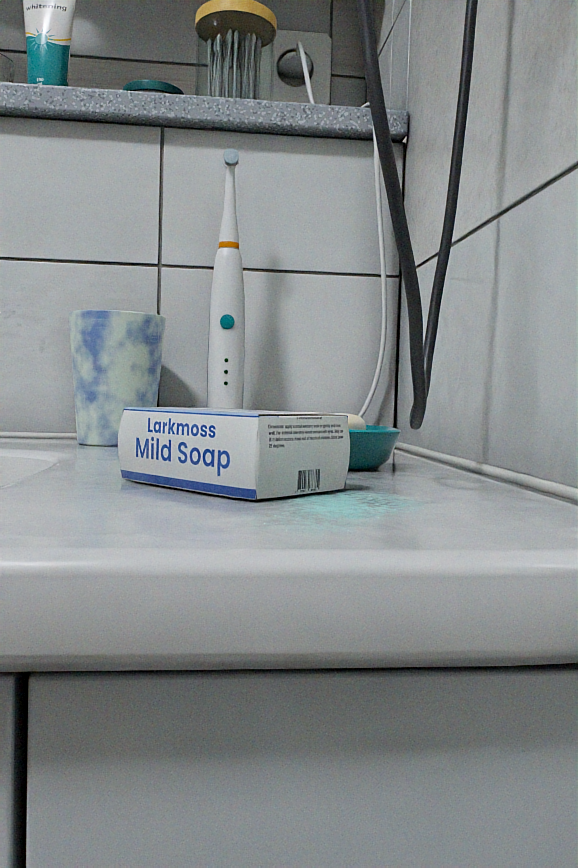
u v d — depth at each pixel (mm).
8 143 597
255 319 625
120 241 611
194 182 615
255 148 618
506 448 398
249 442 274
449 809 202
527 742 204
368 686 198
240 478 277
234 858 197
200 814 195
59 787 191
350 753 199
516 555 193
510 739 203
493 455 416
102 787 192
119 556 181
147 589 179
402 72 647
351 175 628
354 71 801
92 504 260
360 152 628
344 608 184
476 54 459
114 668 182
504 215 408
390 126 615
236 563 183
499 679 202
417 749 201
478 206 449
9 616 176
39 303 607
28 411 610
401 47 653
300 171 623
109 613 178
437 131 538
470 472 417
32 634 176
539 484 344
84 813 192
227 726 195
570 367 328
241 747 195
